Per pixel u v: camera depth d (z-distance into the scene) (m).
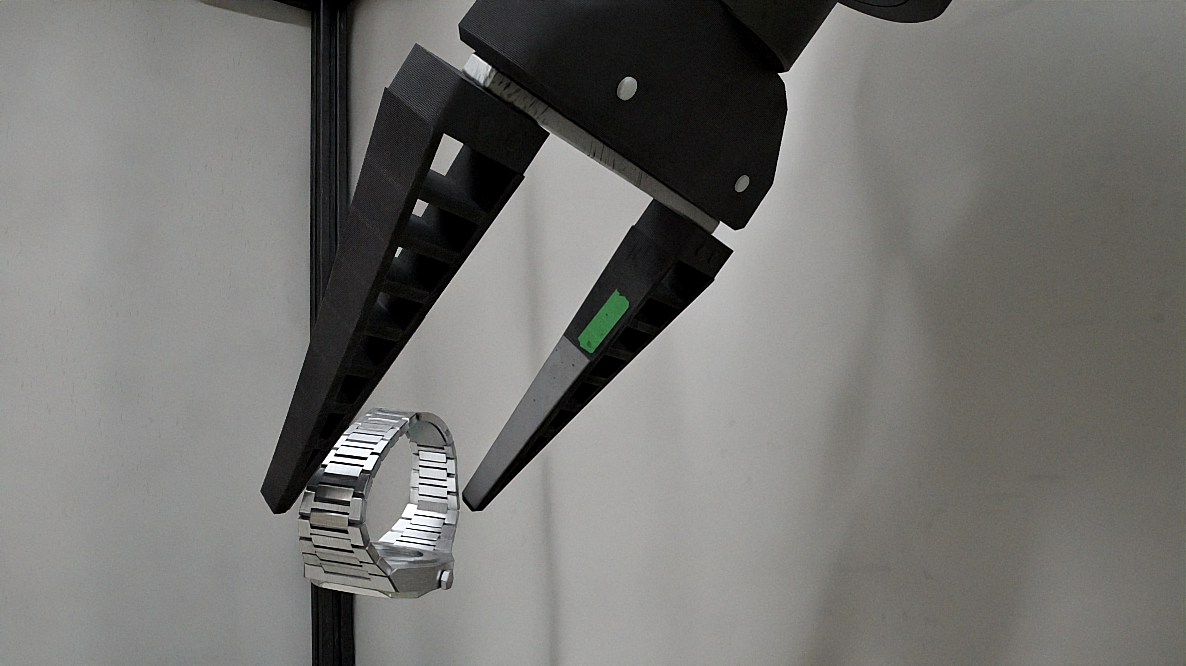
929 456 0.374
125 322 0.769
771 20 0.211
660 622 0.505
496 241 0.685
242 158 0.872
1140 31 0.319
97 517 0.723
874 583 0.403
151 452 0.767
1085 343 0.322
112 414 0.747
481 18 0.188
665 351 0.507
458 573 0.675
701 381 0.484
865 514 0.409
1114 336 0.315
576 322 0.288
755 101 0.238
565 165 0.602
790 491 0.444
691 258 0.280
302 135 0.910
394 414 0.259
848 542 0.417
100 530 0.723
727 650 0.455
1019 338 0.343
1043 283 0.336
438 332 0.729
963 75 0.371
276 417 0.843
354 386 0.219
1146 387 0.306
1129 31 0.322
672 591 0.495
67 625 0.695
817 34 0.447
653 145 0.219
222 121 0.866
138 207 0.795
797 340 0.448
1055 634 0.324
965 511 0.358
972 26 0.368
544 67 0.182
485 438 0.666
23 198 0.740
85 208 0.762
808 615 0.430
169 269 0.807
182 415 0.792
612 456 0.546
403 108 0.184
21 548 0.692
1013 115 0.351
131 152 0.798
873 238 0.407
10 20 0.758
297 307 0.873
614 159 0.232
